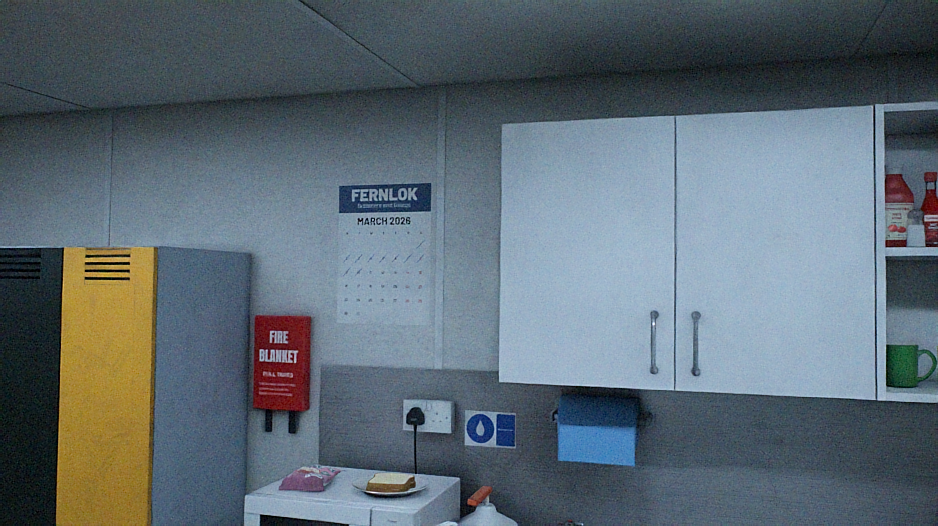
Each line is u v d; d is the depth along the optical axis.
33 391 2.116
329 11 1.683
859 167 1.675
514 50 1.943
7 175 2.753
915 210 1.697
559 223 1.862
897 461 1.896
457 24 1.757
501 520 2.024
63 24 1.783
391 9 1.667
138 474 2.006
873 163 1.668
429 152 2.289
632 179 1.816
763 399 1.991
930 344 1.861
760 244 1.728
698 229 1.768
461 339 2.238
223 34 1.844
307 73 2.175
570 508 2.124
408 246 2.296
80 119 2.668
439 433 2.241
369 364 2.319
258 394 2.378
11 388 2.139
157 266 2.033
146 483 1.998
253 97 2.458
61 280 2.103
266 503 1.924
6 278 2.265
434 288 2.268
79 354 2.075
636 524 2.071
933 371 1.716
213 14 1.708
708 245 1.760
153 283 2.017
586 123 1.852
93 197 2.639
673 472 2.049
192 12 1.697
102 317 2.058
